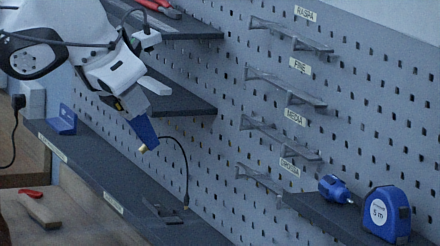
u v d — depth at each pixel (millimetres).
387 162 1870
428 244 1767
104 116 2874
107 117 2858
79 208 3022
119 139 2800
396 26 1861
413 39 1797
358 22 1921
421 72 1784
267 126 2144
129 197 2518
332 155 2006
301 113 2086
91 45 1924
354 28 1932
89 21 1922
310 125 2094
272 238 2196
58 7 1901
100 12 1939
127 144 2760
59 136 2869
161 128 2594
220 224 2374
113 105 2008
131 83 1941
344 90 1966
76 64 1965
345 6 1981
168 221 2392
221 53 2335
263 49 2191
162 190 2575
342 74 1968
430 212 1781
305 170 2116
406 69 1816
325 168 2027
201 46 2409
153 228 2366
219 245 2311
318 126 2040
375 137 1896
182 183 2516
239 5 2263
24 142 3385
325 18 2005
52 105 3236
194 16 2467
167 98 2396
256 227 2246
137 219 2383
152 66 2619
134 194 2537
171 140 2553
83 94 2987
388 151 1866
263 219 2222
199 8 2409
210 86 2383
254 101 2230
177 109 2328
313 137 2056
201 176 2437
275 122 2166
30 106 3264
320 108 2032
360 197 1938
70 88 3111
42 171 3259
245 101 2260
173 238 2325
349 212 1867
